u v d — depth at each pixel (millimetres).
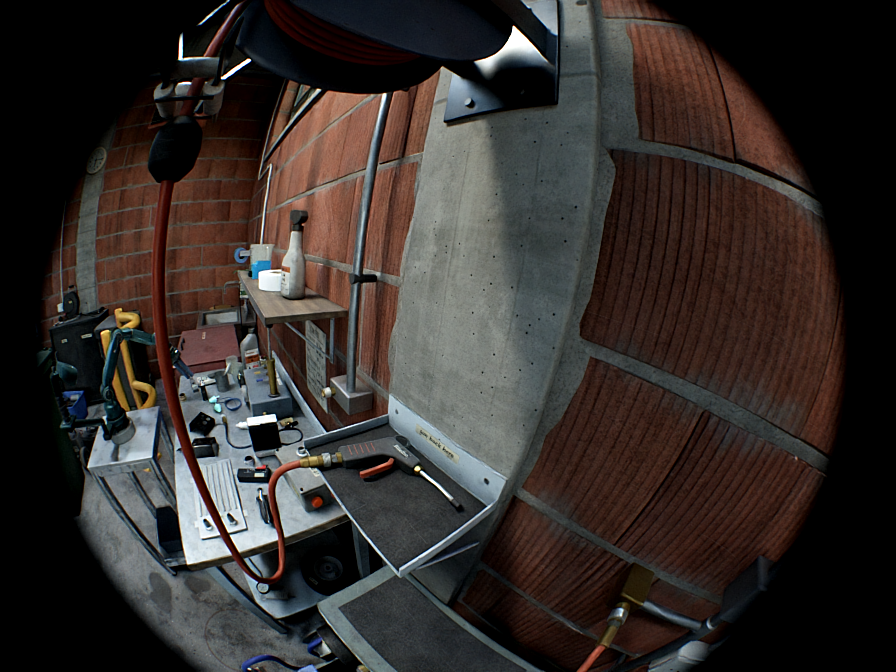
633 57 148
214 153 1796
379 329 604
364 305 639
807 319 94
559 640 335
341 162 673
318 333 875
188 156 109
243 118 1810
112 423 502
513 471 372
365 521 339
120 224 1268
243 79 1504
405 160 473
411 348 496
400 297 531
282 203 1186
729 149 121
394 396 553
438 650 213
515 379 352
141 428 659
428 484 431
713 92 98
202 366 1191
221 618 573
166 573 599
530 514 382
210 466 642
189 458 182
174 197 1682
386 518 352
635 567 236
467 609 542
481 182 340
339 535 1261
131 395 1534
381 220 551
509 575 425
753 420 153
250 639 549
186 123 91
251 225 2208
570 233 271
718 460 183
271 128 1697
